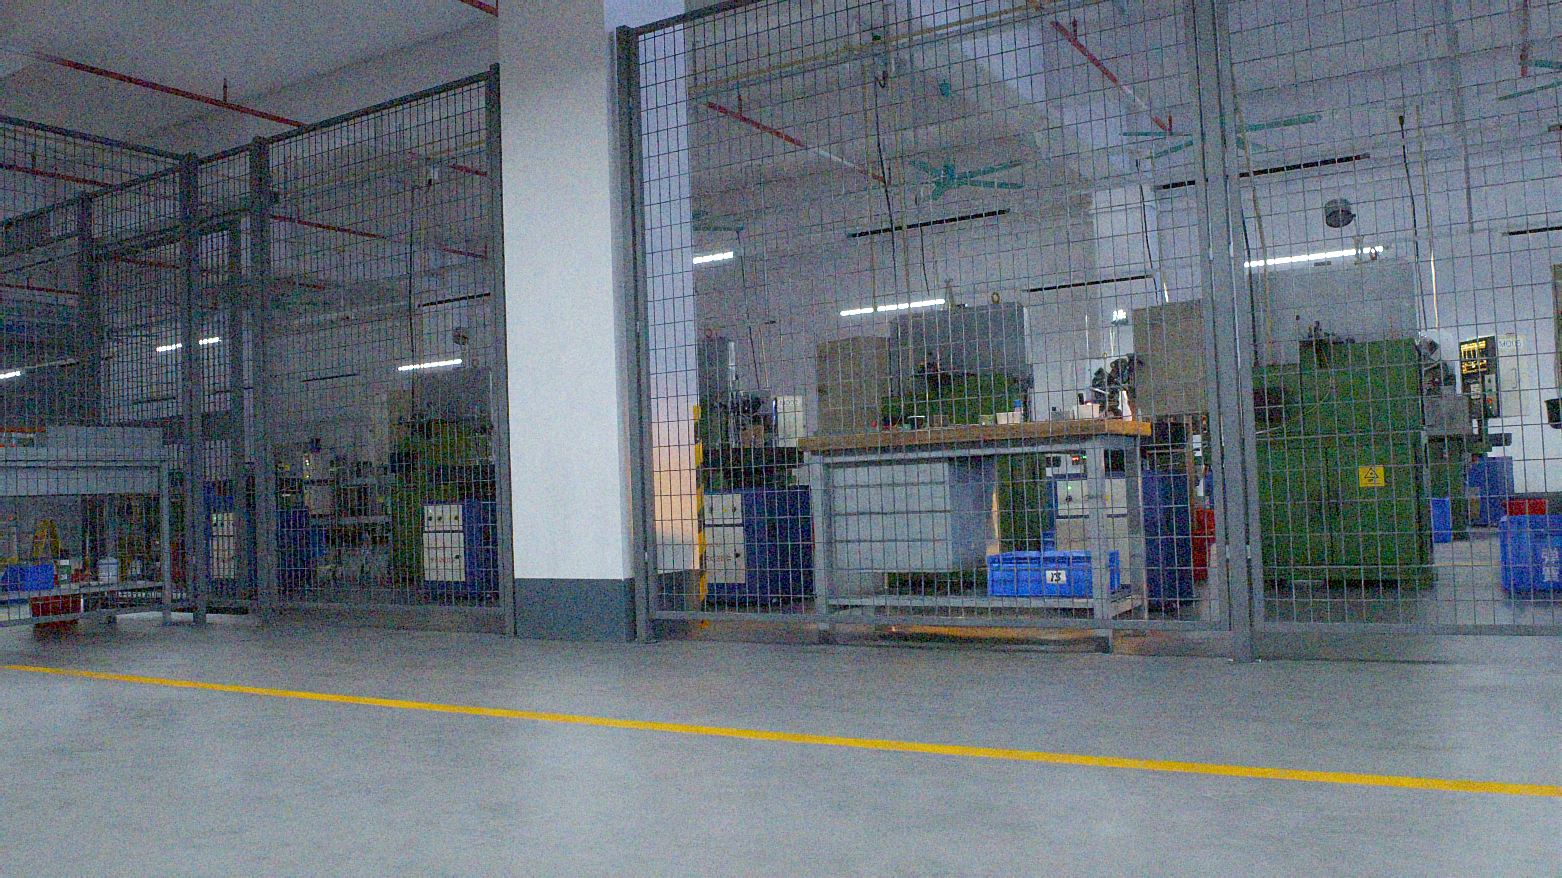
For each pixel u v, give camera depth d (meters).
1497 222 11.614
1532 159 11.451
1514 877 1.720
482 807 2.409
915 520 4.549
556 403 5.231
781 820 2.235
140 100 11.444
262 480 6.304
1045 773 2.503
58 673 4.660
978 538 4.694
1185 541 5.644
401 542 9.473
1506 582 5.475
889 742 2.877
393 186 15.089
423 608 5.685
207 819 2.374
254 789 2.622
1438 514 8.915
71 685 4.317
